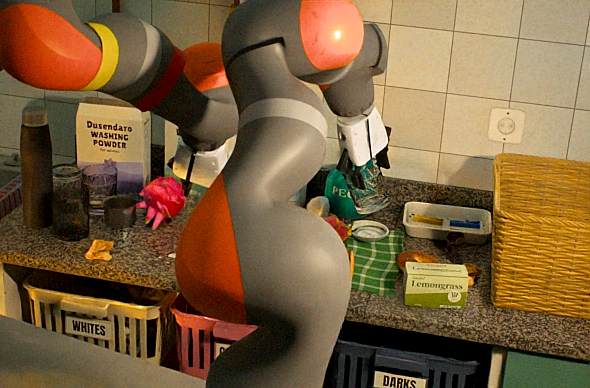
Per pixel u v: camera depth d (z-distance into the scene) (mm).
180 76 1735
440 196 2560
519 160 2499
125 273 2197
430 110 2505
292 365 1424
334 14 1604
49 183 2338
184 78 1741
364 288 2181
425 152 2547
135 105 1755
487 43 2415
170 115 1769
